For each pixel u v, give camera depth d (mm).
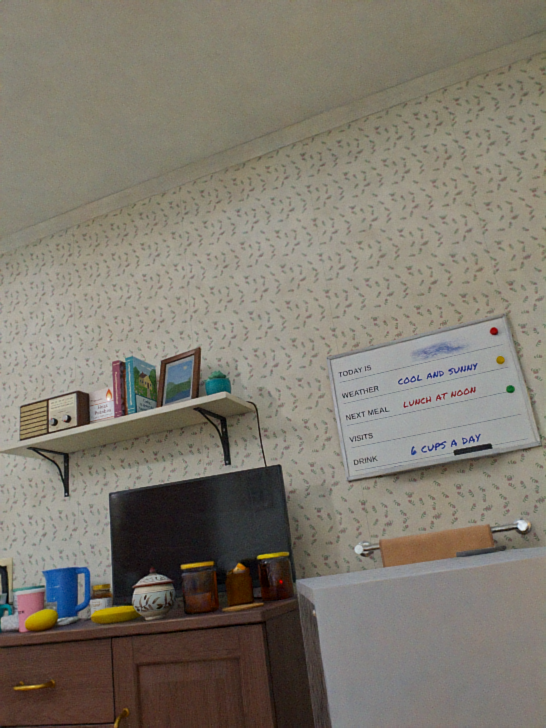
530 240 1757
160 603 1413
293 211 2093
